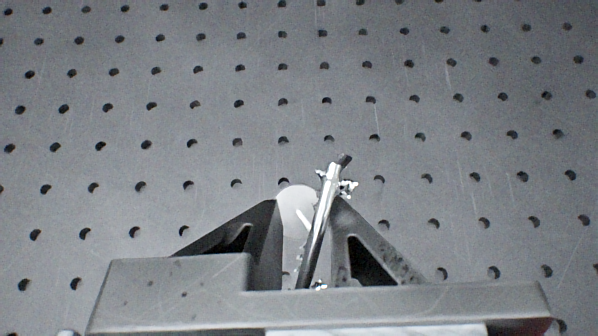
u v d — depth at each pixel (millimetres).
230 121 477
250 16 536
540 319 73
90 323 81
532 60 513
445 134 466
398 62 505
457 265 410
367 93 489
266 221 117
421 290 78
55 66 510
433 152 458
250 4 544
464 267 409
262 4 543
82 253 420
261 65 506
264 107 483
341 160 137
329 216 122
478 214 430
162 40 537
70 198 443
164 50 517
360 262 126
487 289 77
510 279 404
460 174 448
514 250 415
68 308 400
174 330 78
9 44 524
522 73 496
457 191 440
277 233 128
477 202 435
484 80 493
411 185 443
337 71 501
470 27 524
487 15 531
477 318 73
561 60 503
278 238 130
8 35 529
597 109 476
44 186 452
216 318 78
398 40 518
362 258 123
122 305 82
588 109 476
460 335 74
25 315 398
